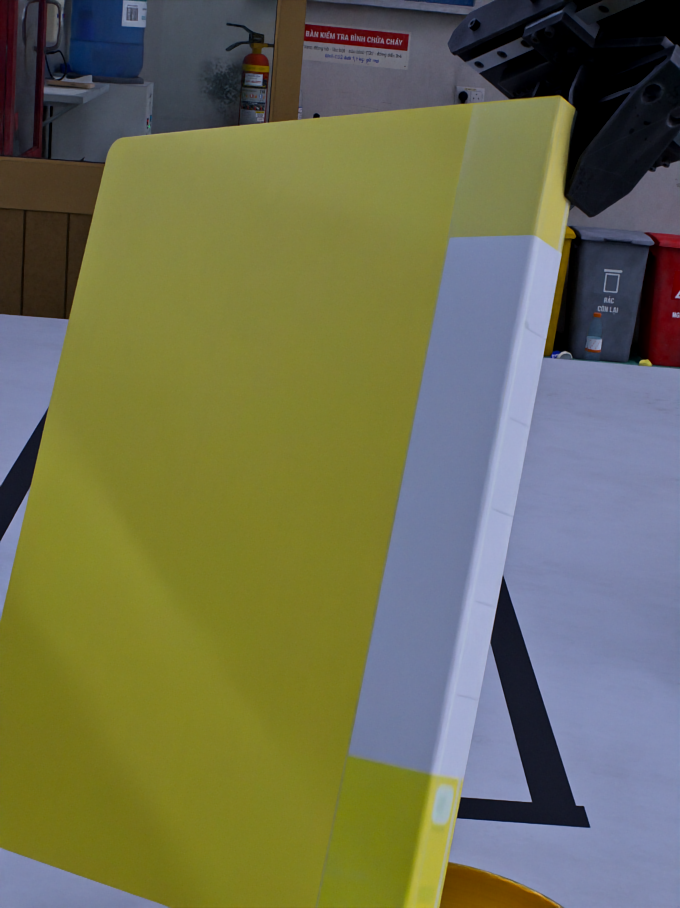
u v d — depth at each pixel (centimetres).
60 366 70.2
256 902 56.6
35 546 68.4
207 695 60.4
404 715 54.5
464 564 54.5
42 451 69.6
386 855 53.7
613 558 148.2
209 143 67.6
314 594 58.3
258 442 61.8
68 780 63.9
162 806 60.5
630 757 107.3
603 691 117.9
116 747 62.7
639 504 166.2
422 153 60.0
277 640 58.9
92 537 66.3
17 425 175.3
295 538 59.5
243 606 60.3
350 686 56.3
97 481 66.9
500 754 106.2
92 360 68.9
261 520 60.7
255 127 66.0
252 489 61.4
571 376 225.2
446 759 53.9
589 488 170.4
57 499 68.2
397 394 58.1
